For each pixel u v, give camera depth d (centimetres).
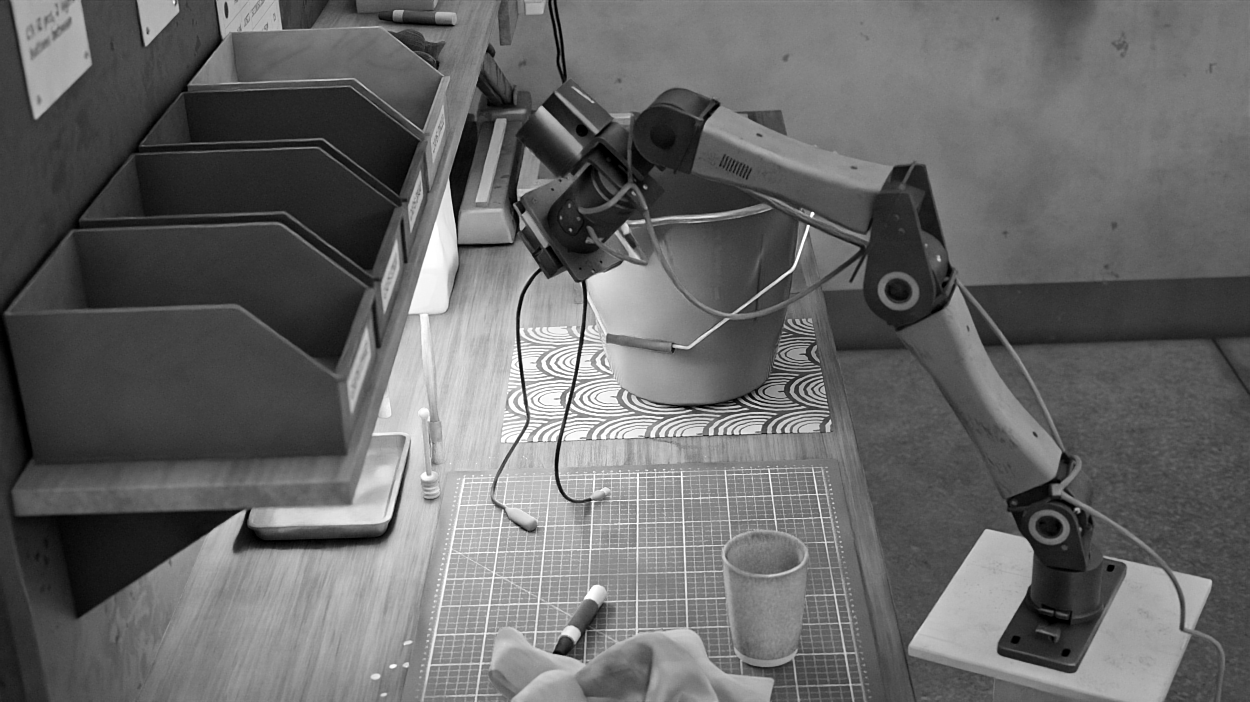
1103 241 409.6
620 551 185.8
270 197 158.9
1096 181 403.3
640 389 215.2
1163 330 419.1
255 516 191.9
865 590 177.6
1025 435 159.6
